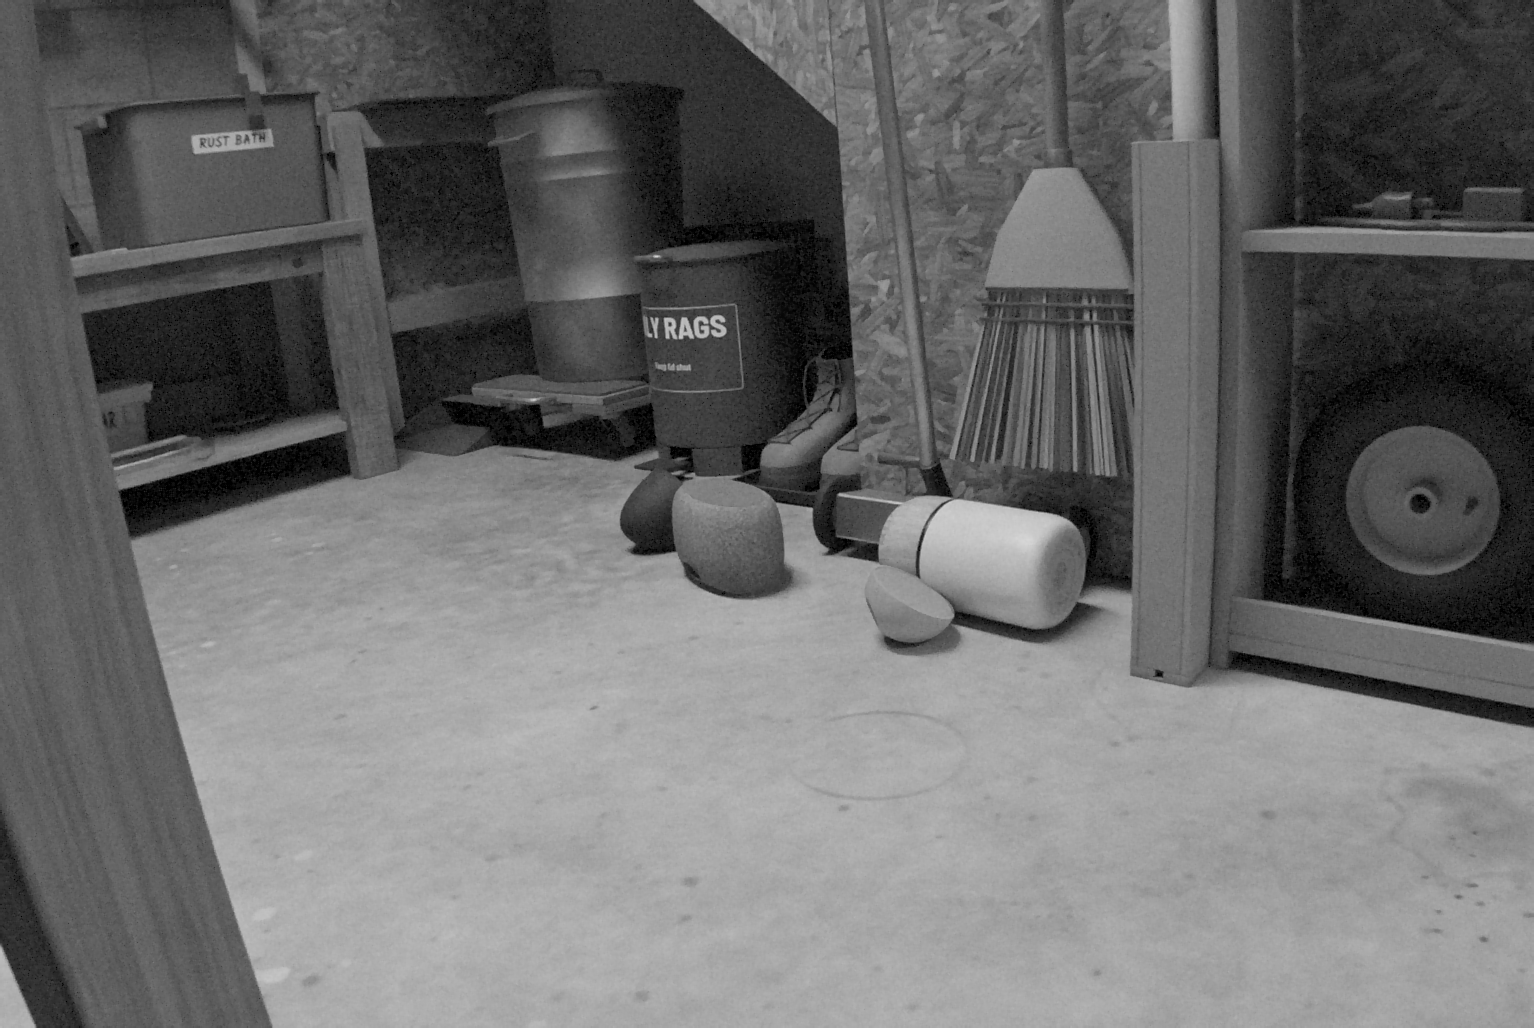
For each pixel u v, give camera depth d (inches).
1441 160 38.92
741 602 54.72
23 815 7.34
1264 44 38.01
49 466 7.23
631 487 77.64
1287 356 43.86
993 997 26.96
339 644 53.57
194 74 90.03
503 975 29.24
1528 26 35.39
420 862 34.80
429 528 72.07
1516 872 28.69
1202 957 27.44
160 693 8.07
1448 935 26.74
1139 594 42.18
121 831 7.93
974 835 33.94
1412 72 38.61
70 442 7.32
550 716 44.32
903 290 50.81
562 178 81.77
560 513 72.80
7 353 6.90
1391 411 39.08
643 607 55.16
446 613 56.58
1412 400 38.43
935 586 49.37
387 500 80.20
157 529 78.38
